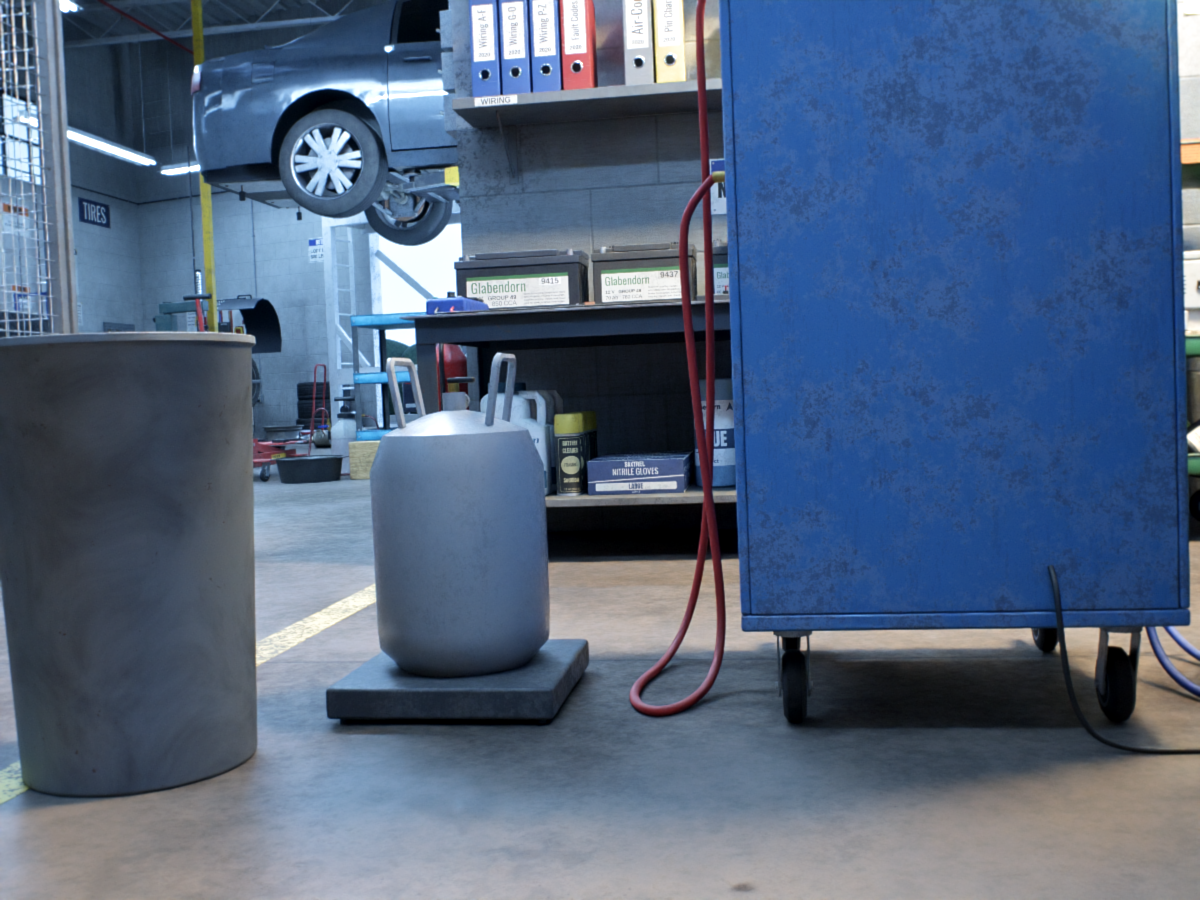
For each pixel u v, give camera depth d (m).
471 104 3.327
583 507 3.587
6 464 1.287
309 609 2.432
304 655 1.989
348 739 1.483
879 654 1.827
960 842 1.074
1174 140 1.305
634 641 1.996
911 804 1.176
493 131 3.571
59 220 3.279
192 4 12.439
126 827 1.198
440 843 1.124
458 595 1.546
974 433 1.352
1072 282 1.328
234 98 7.793
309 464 6.268
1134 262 1.318
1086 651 1.789
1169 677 1.616
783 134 1.366
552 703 1.504
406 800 1.248
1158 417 1.322
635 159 3.513
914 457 1.363
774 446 1.385
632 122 3.509
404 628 1.568
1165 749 1.293
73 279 3.319
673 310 2.841
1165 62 1.303
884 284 1.358
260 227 15.050
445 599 1.546
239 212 15.177
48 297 3.331
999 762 1.292
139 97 15.775
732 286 1.383
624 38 3.268
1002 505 1.351
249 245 15.139
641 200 3.517
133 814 1.236
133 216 15.800
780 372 1.380
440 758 1.390
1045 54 1.320
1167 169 1.308
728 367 3.504
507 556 1.567
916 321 1.355
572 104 3.333
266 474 6.557
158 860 1.107
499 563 1.561
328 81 7.665
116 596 1.278
